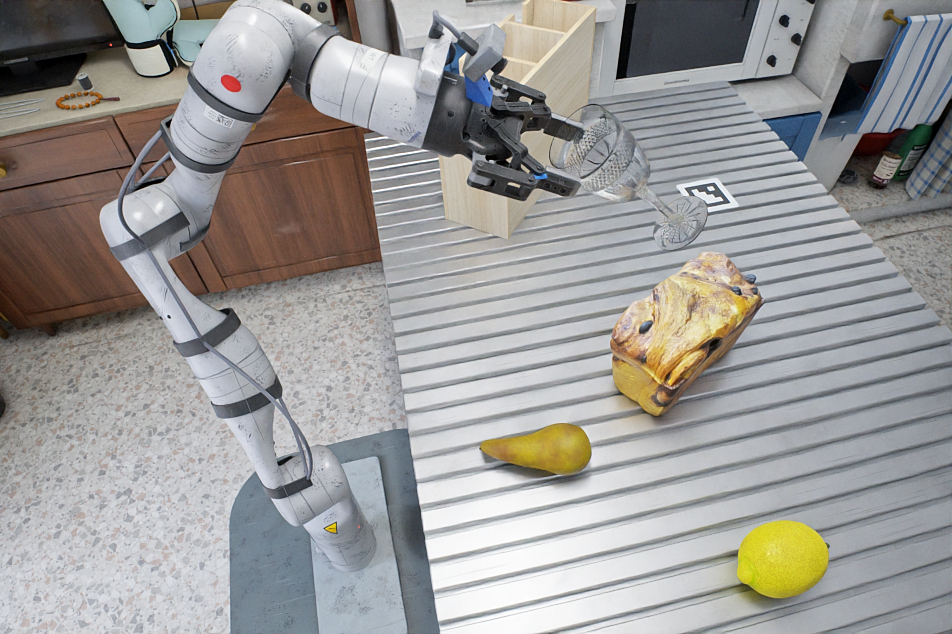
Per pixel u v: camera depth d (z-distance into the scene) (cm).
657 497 70.9
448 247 99.5
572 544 67.9
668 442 75.4
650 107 123.7
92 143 139.2
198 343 74.3
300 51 51.9
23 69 146.9
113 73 147.8
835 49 145.5
